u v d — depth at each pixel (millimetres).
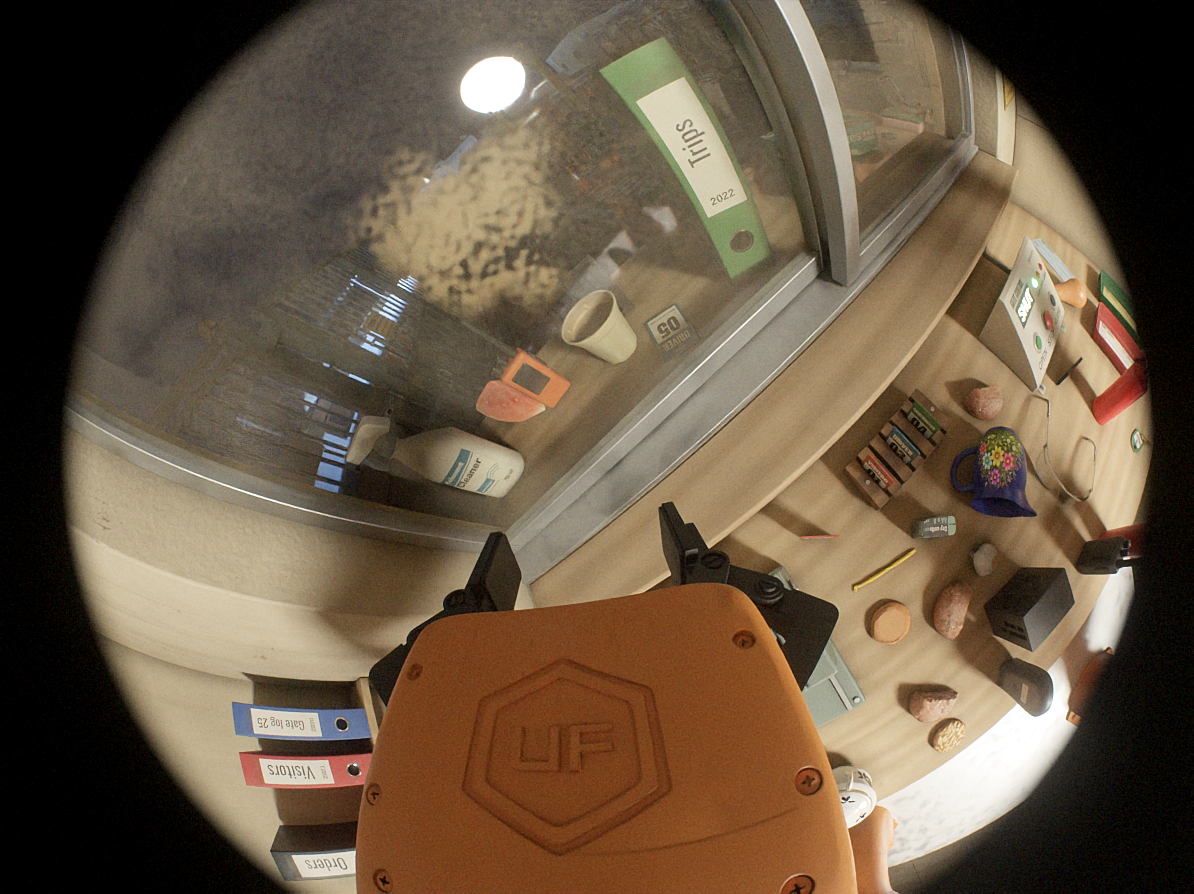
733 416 307
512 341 3018
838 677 289
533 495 466
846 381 237
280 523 185
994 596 170
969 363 277
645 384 396
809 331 266
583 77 5977
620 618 67
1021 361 175
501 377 418
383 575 256
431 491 1430
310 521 211
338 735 267
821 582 384
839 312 254
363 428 313
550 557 394
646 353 411
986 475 203
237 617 121
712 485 299
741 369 307
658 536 318
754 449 282
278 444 801
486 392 508
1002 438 185
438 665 56
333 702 421
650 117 162
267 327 852
